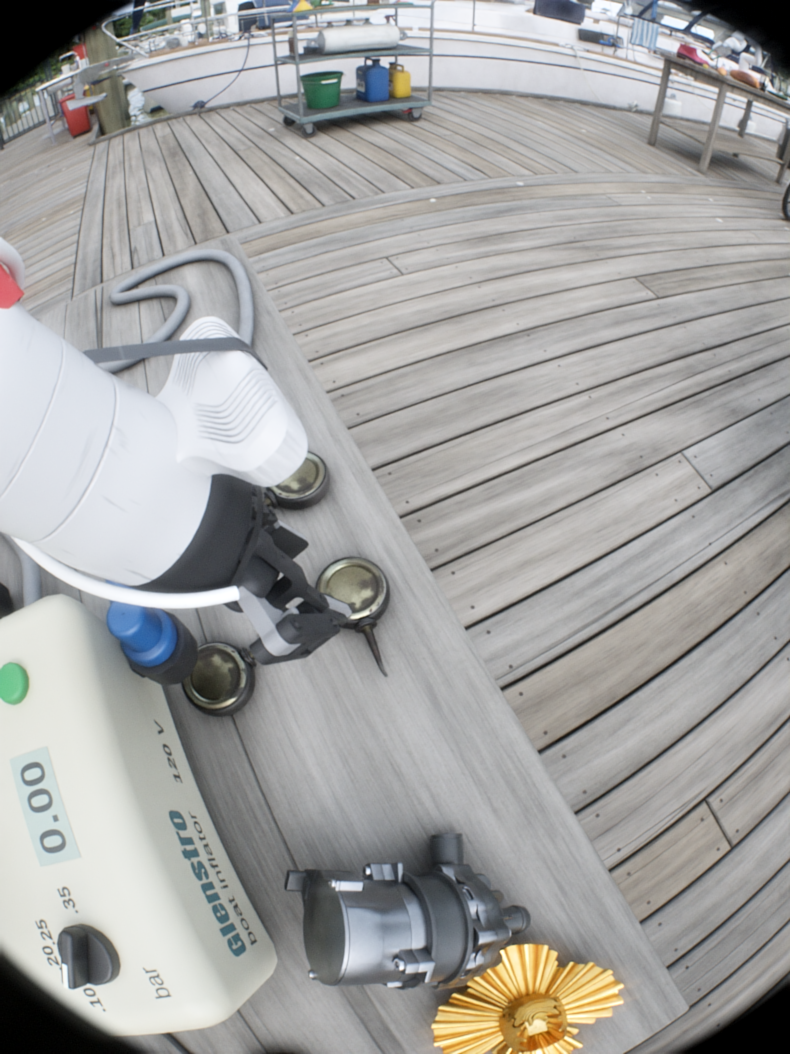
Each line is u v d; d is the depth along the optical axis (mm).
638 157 2692
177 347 176
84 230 2114
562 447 1298
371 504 458
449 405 1358
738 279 1851
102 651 263
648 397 1401
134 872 179
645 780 878
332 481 470
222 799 328
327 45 2118
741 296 1772
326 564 428
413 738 357
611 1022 228
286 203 2047
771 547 1148
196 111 3415
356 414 1341
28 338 119
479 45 3287
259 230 1904
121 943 155
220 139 2790
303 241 1843
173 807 250
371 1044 228
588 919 281
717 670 990
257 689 373
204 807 298
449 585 1099
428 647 393
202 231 1939
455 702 371
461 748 353
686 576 1146
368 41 2174
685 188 2446
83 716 218
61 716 213
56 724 210
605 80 3659
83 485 145
